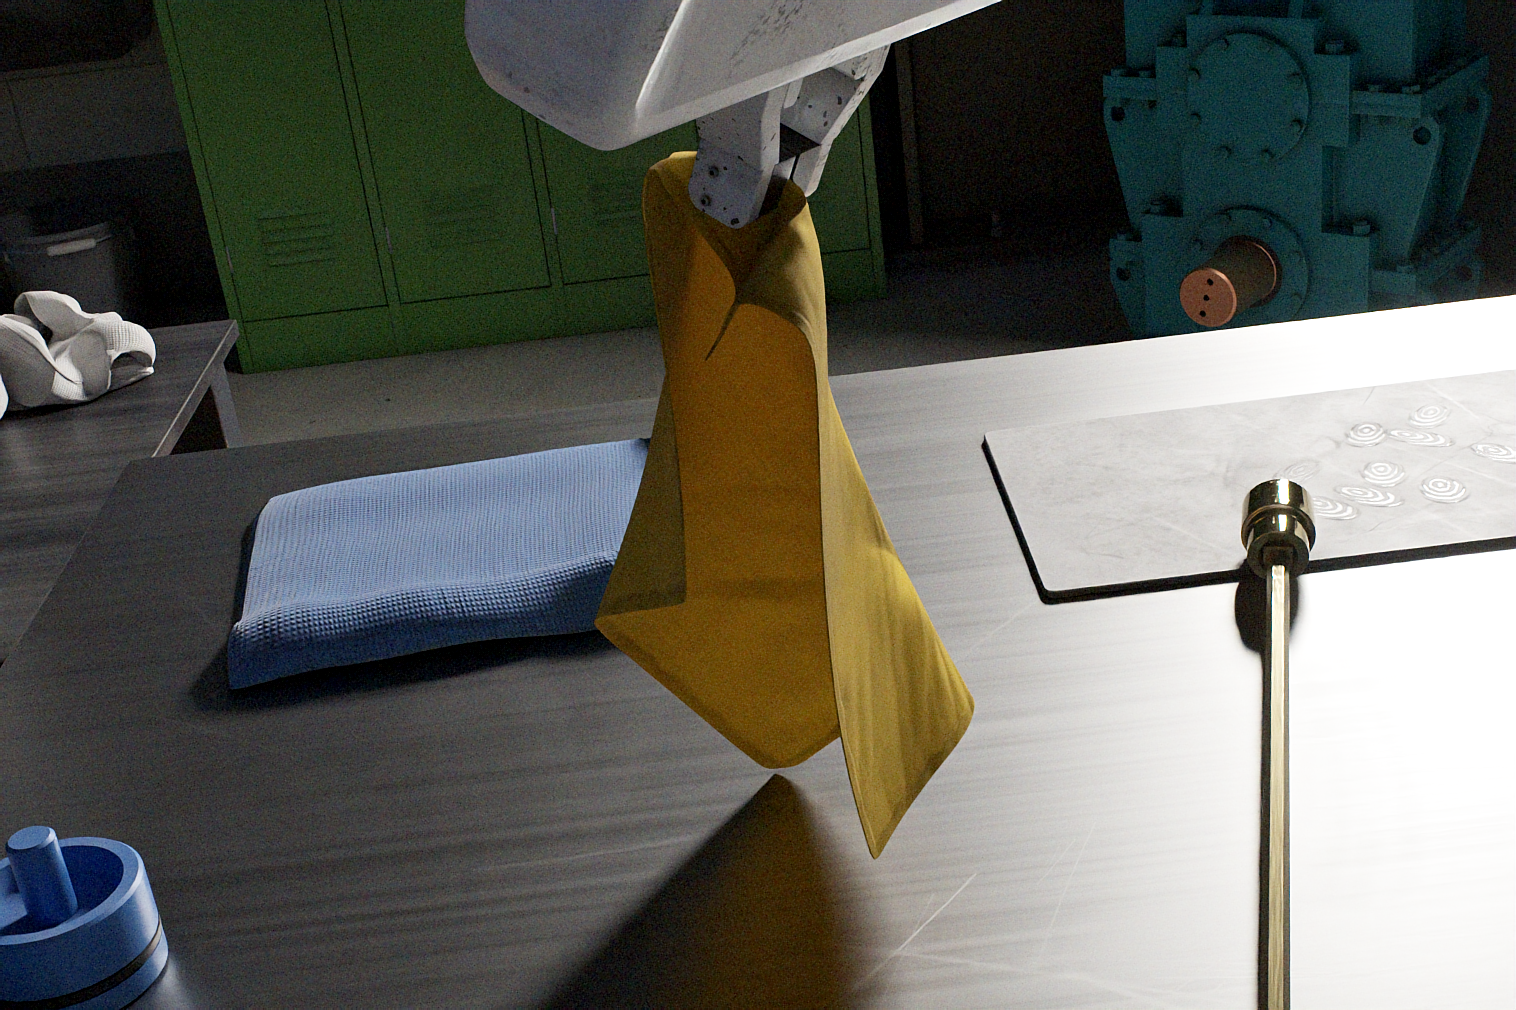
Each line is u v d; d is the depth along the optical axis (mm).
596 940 542
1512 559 684
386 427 3355
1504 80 3349
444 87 3478
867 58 464
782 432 539
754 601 573
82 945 522
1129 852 553
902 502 779
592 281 3645
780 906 547
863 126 3548
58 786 647
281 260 3590
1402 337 882
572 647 698
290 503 823
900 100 3734
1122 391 859
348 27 3424
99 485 1369
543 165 3546
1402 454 764
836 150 3566
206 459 899
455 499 812
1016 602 694
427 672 692
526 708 662
